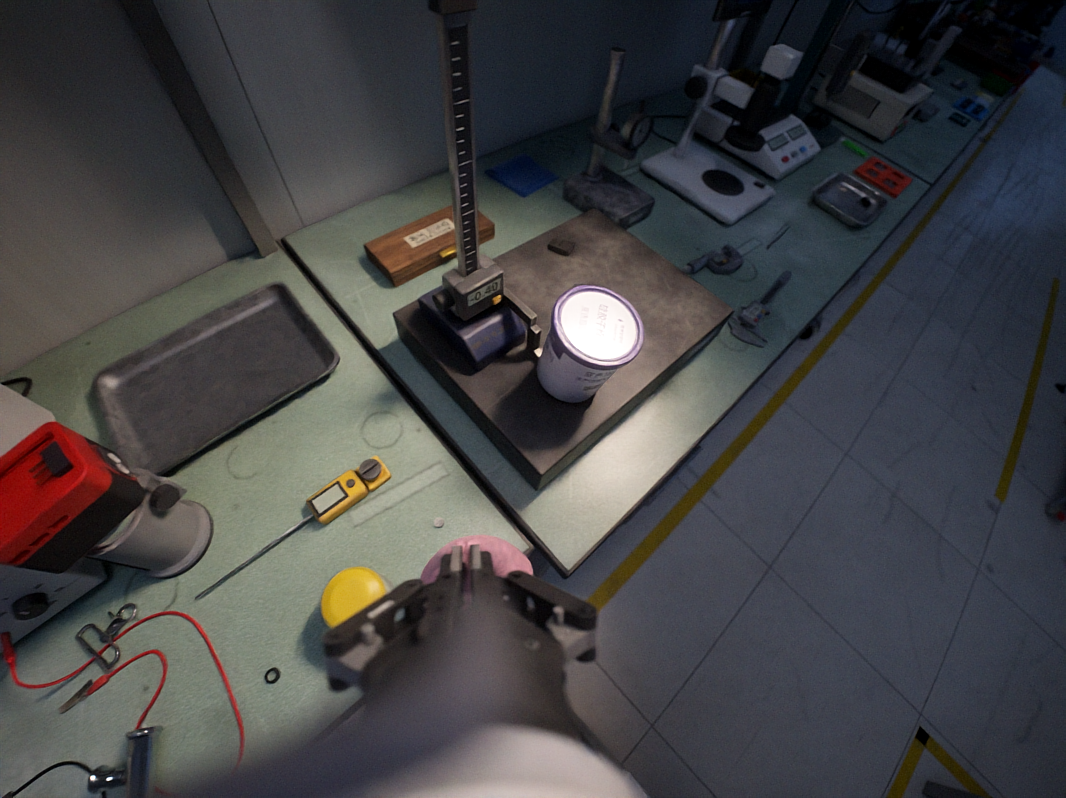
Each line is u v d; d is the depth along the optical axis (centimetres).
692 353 58.7
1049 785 97.1
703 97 75.3
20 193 41.1
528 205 78.6
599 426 47.6
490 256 70.4
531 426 46.7
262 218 61.4
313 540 45.0
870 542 131.2
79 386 51.2
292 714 36.8
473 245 41.4
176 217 55.8
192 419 50.2
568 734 11.0
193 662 37.8
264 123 55.5
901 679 110.5
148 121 45.9
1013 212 268.3
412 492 48.9
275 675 38.2
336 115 61.7
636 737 99.7
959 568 129.0
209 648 38.4
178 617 39.6
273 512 46.0
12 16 31.7
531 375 50.2
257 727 35.9
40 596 33.5
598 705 102.7
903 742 102.1
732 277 73.8
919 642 116.0
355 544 45.3
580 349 38.7
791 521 132.7
